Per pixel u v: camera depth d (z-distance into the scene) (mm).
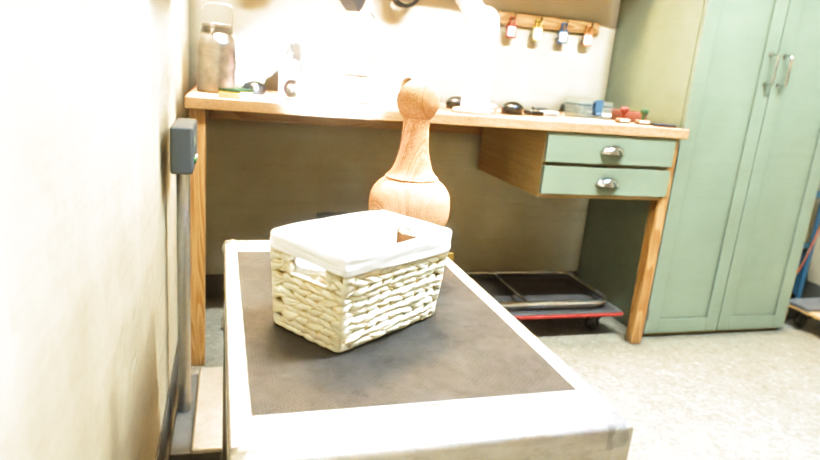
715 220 2492
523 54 2662
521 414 715
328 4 2394
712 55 2290
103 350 790
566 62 2726
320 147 2528
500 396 751
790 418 1997
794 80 2420
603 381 2138
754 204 2515
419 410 705
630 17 2646
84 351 686
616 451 713
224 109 1792
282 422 658
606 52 2766
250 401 693
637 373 2220
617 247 2711
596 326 2545
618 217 2707
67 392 615
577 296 2609
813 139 2521
